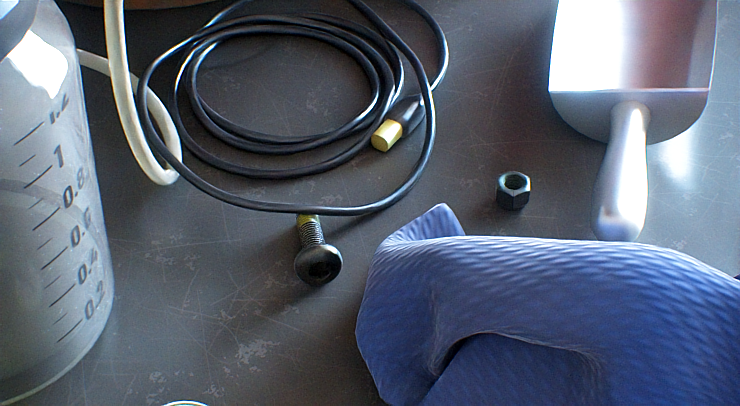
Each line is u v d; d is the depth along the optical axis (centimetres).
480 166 66.6
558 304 51.7
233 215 64.3
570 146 67.6
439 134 68.1
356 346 59.0
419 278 55.4
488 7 75.2
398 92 69.7
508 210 64.4
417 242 57.6
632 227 59.3
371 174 66.2
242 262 62.3
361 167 66.5
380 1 75.5
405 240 60.1
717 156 67.1
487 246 54.7
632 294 51.0
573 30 71.5
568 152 67.3
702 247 62.9
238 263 62.3
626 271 51.5
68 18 74.5
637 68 71.3
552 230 63.7
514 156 67.1
